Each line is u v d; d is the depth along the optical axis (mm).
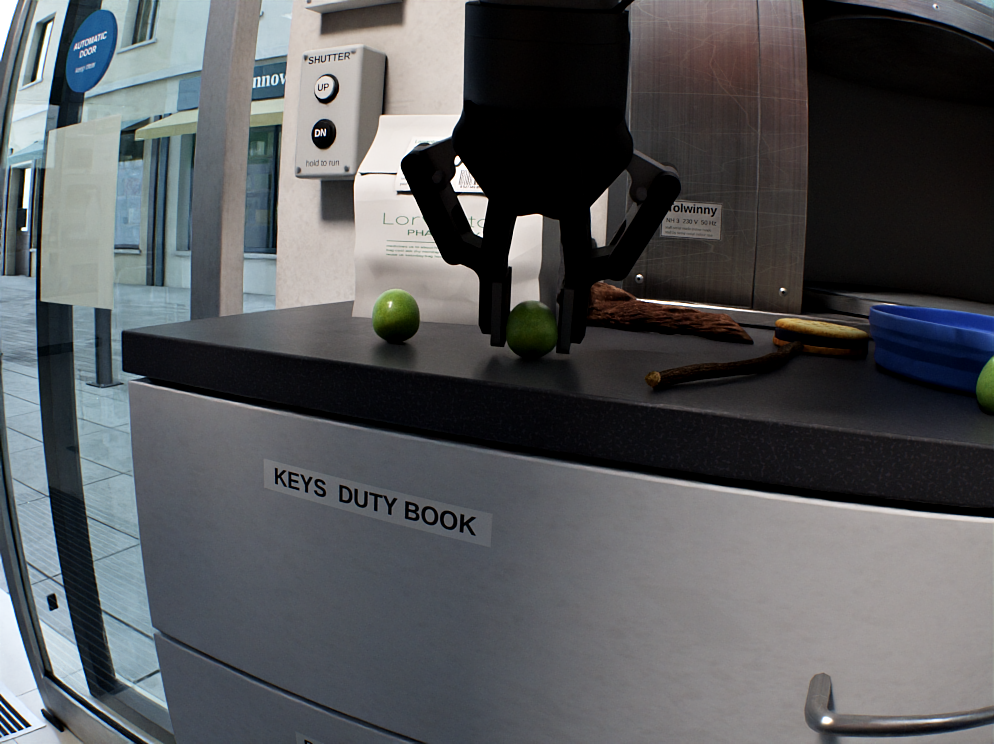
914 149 796
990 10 442
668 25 587
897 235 820
